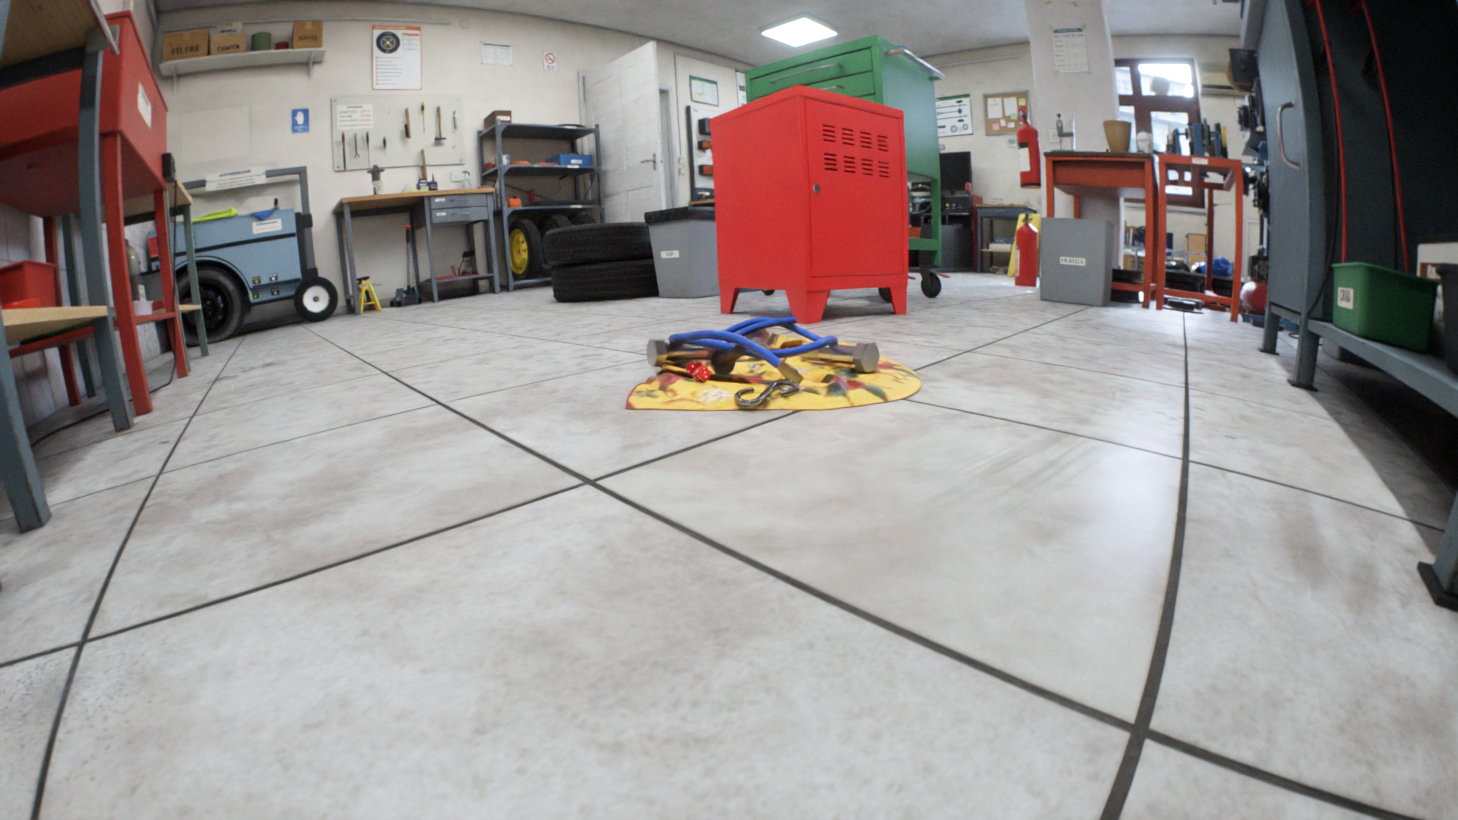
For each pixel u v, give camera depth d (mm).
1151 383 657
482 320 1993
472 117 4254
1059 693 186
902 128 1335
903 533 335
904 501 378
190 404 938
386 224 4039
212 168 3047
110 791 131
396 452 552
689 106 5601
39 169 675
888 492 395
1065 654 206
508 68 4325
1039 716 176
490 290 4723
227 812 142
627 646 253
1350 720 99
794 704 208
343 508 418
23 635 206
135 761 151
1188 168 1721
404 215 4115
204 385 1176
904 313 1495
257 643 245
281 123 3289
